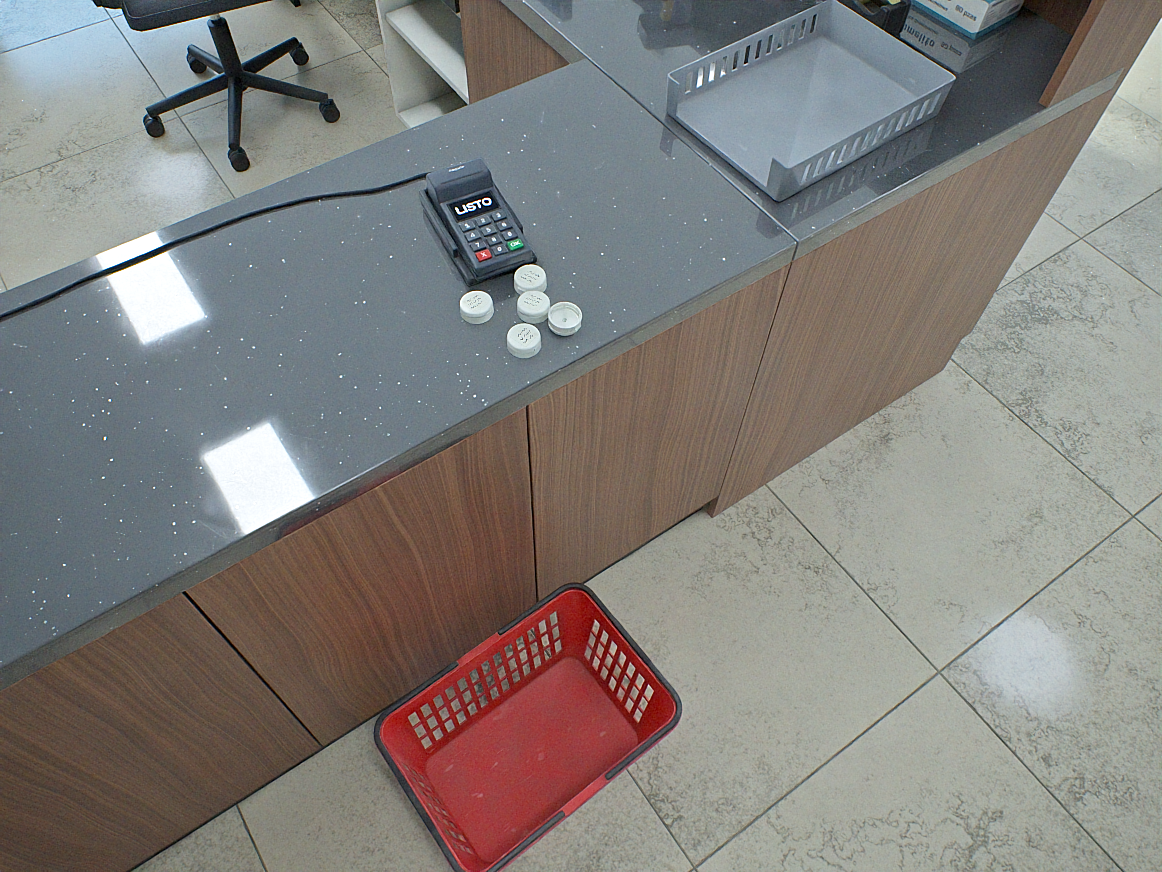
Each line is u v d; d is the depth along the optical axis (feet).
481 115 4.338
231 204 3.969
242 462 3.220
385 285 3.709
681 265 3.793
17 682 2.898
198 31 9.166
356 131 8.308
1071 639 5.624
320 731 4.706
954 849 4.937
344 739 5.229
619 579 5.817
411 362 3.484
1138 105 8.665
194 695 3.638
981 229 5.102
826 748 5.233
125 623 3.014
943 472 6.303
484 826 4.962
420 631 4.529
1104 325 7.086
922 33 4.767
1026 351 6.927
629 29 4.756
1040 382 6.760
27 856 3.793
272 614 3.537
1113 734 5.297
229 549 3.052
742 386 4.695
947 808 5.056
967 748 5.242
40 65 8.815
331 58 8.935
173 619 3.157
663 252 3.834
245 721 4.090
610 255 3.821
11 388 3.392
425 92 7.871
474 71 5.943
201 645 3.392
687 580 5.818
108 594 2.931
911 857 4.912
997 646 5.593
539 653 5.235
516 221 3.790
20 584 2.947
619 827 4.979
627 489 4.789
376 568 3.770
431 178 3.761
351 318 3.606
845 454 6.378
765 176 4.095
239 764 4.399
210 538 3.049
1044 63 4.629
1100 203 7.879
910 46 4.699
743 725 5.301
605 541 5.168
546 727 5.268
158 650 3.244
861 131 3.991
